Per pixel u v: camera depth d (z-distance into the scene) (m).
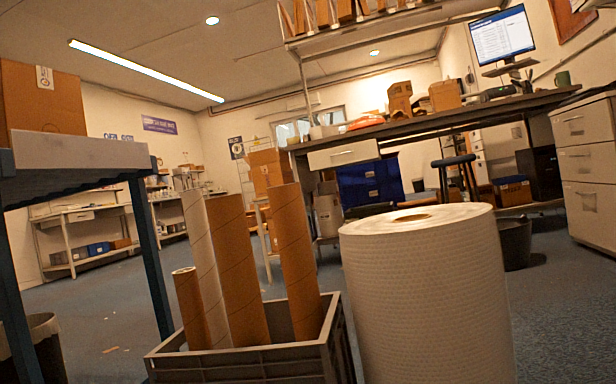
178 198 7.077
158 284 1.067
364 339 0.718
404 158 8.258
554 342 1.003
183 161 8.490
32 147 0.672
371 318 0.681
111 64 5.478
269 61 6.864
